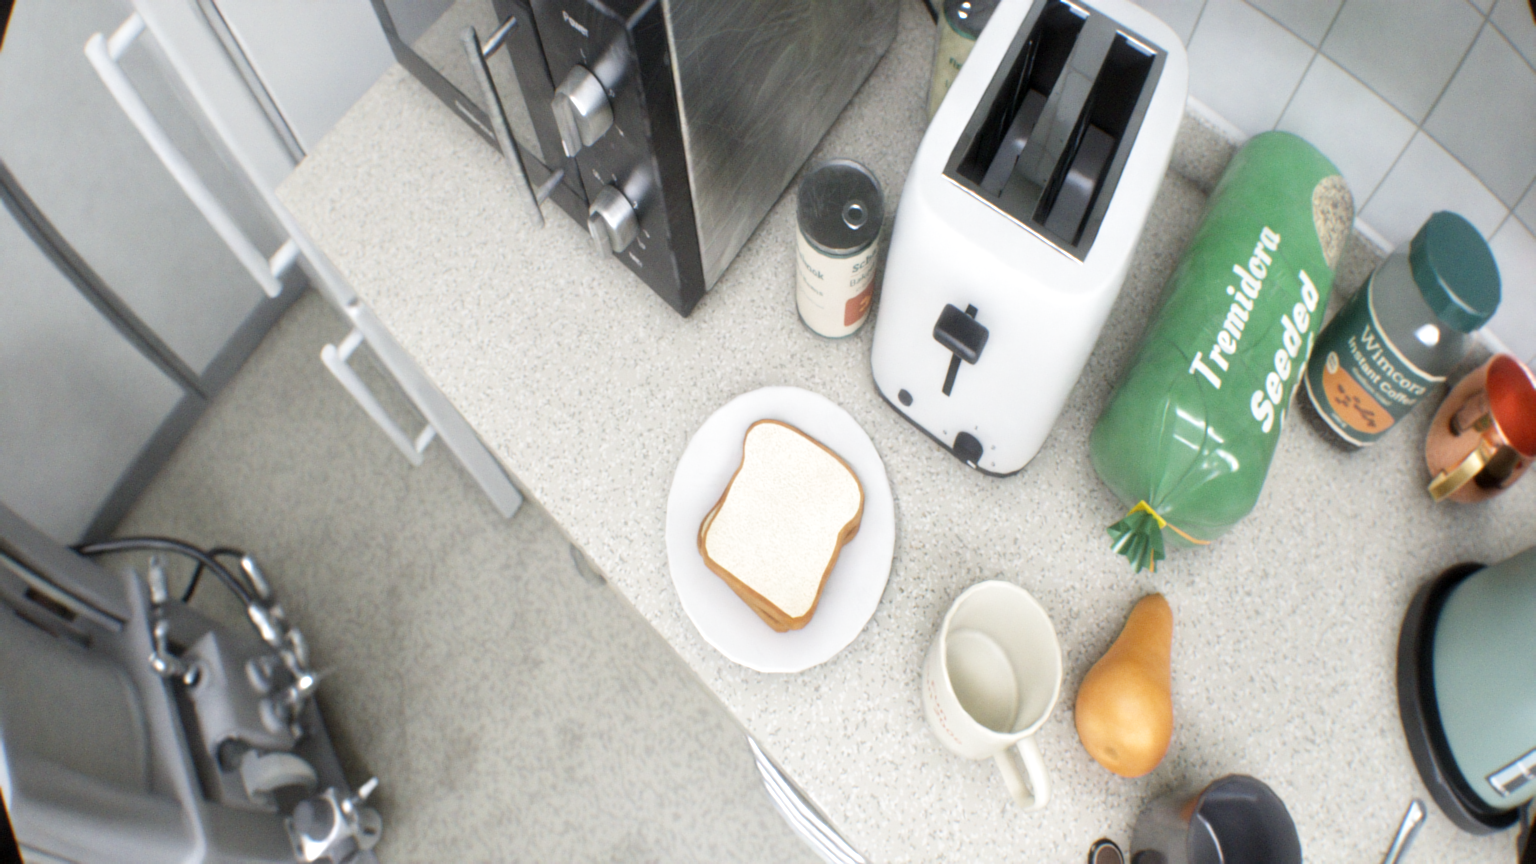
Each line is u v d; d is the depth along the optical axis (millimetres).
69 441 1418
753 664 534
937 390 554
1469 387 529
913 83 761
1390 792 495
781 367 645
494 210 721
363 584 1538
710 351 653
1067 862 495
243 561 1150
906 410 602
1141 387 508
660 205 539
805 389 636
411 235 714
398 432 1191
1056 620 557
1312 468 592
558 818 1361
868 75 767
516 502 1525
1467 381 535
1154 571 510
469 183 735
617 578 582
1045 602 562
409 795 1380
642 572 583
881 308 562
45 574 849
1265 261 519
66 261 1270
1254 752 514
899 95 756
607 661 1465
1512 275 518
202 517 1605
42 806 642
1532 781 407
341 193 739
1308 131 597
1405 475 585
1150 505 516
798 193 574
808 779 523
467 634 1493
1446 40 468
